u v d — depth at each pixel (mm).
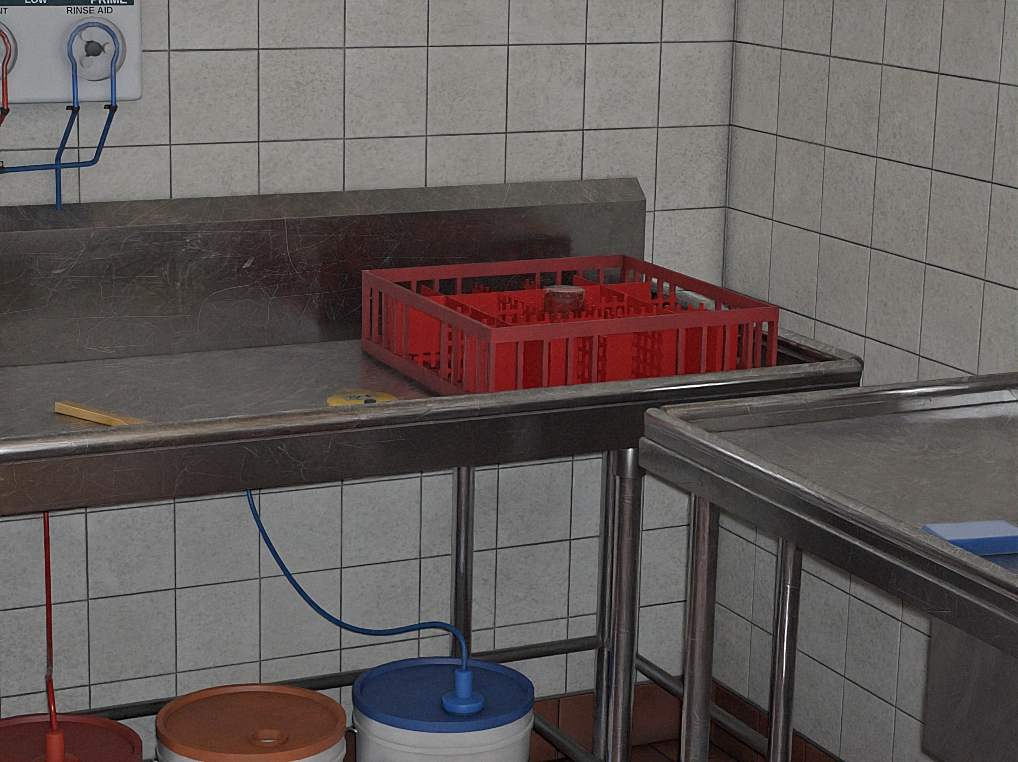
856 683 3944
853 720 3956
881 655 3861
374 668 3722
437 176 3927
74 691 3840
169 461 3002
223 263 3736
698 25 4090
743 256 4162
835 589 3974
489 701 3611
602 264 3926
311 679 3916
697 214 4177
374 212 3837
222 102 3726
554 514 4184
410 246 3879
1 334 3597
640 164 4101
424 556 4083
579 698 4290
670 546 4314
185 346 3738
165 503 3841
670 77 4088
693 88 4115
